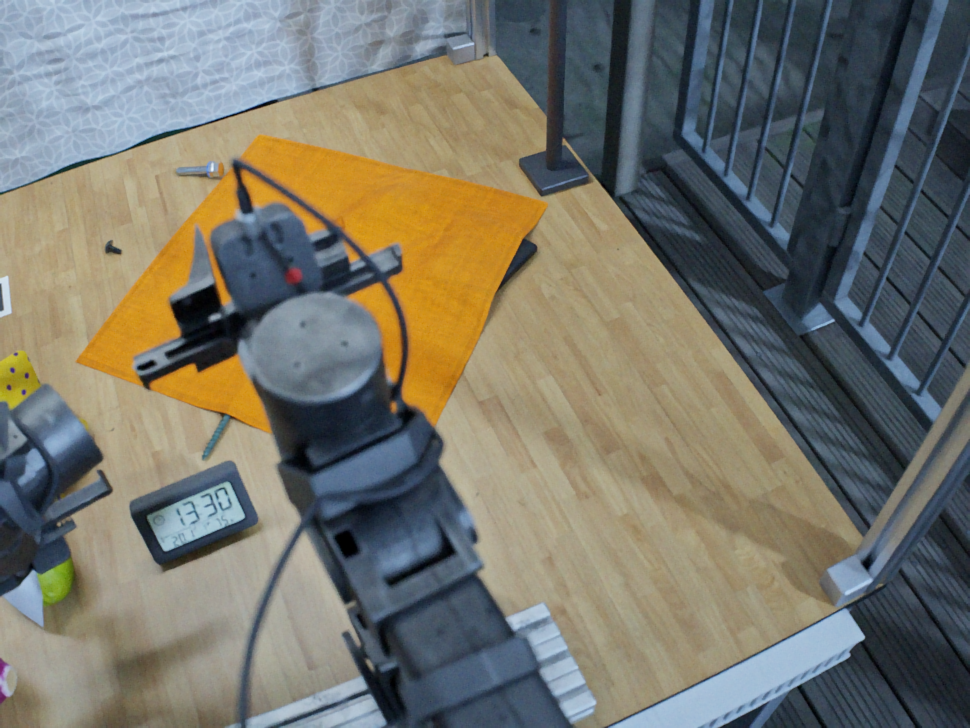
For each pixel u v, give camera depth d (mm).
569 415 854
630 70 1976
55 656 710
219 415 860
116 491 809
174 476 819
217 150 1101
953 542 1667
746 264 2120
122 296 956
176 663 709
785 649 712
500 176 1057
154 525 742
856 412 1859
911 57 1433
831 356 1951
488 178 1055
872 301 1793
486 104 1142
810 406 1871
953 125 2454
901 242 2162
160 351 526
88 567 762
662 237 2176
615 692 693
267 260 458
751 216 2089
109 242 985
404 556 436
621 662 708
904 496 643
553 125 993
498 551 770
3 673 654
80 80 1016
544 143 1092
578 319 924
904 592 1609
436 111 1135
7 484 514
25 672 700
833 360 1944
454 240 979
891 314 2021
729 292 2067
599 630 725
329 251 544
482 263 955
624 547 770
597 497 800
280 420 435
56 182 1078
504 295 945
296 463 463
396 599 419
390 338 911
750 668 704
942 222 2206
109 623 730
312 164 1076
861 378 1913
